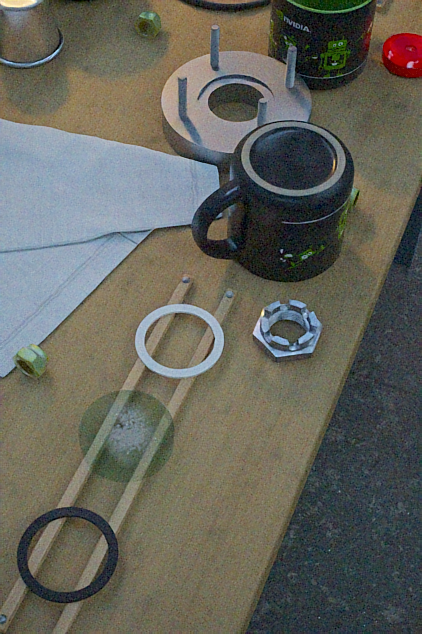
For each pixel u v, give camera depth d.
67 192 0.831
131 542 0.658
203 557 0.652
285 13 0.864
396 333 1.741
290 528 1.524
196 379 0.734
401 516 1.537
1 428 0.707
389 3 0.999
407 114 0.903
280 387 0.730
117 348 0.749
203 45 0.956
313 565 1.489
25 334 0.752
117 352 0.747
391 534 1.520
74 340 0.752
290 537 1.515
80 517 0.659
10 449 0.697
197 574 0.645
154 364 0.730
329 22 0.851
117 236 0.810
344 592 1.465
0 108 0.901
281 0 0.860
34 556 0.644
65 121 0.892
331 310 0.772
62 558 0.650
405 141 0.883
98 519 0.657
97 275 0.786
